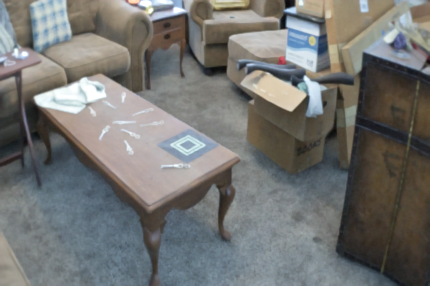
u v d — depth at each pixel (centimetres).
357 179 185.3
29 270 189.4
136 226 221.9
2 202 231.9
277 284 190.5
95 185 251.3
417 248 170.4
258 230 222.0
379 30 265.5
